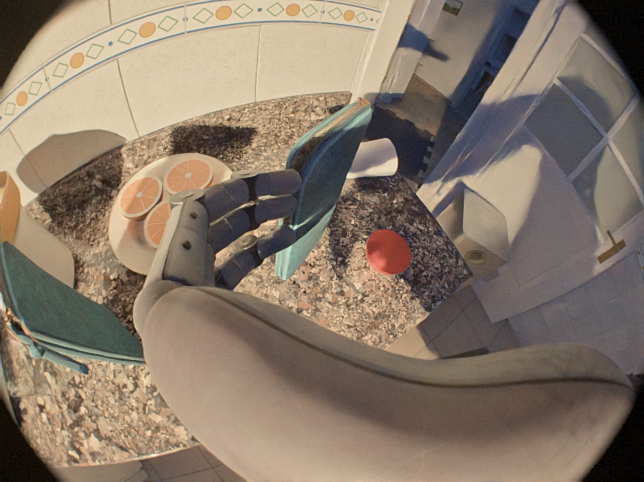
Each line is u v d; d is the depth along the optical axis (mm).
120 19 115
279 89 356
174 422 179
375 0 250
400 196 390
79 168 231
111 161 263
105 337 139
